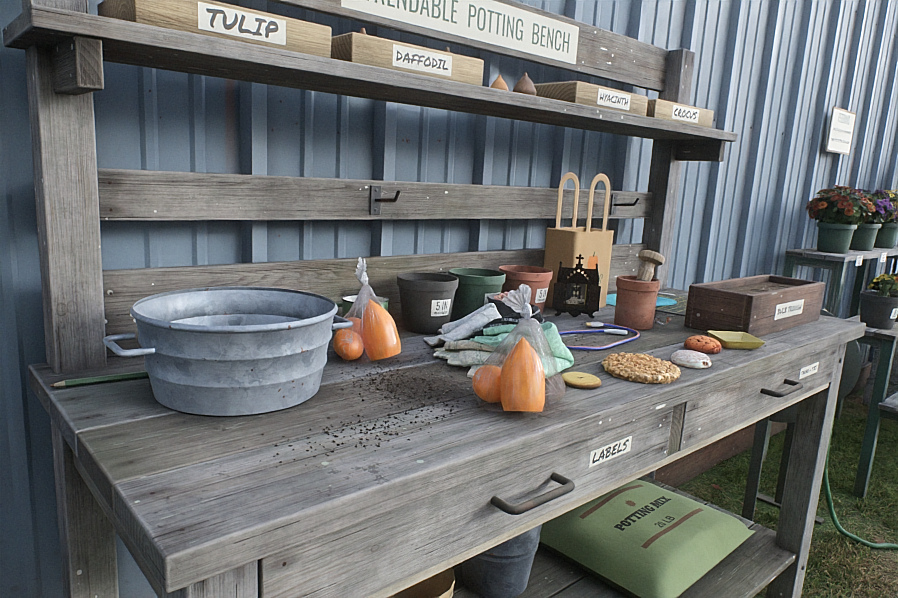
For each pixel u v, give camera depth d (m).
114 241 1.109
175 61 0.941
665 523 1.703
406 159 1.483
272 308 1.039
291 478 0.672
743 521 1.929
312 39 0.985
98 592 1.052
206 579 0.587
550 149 1.803
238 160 1.226
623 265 1.966
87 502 1.015
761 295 1.411
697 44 2.197
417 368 1.075
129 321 1.052
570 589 1.562
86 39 0.781
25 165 1.005
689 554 1.584
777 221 2.836
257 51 0.911
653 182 1.995
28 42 0.847
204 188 1.092
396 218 1.369
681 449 1.166
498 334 1.157
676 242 2.346
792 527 1.772
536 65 1.706
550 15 1.562
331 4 1.183
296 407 0.871
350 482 0.670
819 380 1.595
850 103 3.132
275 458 0.715
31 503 1.095
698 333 1.451
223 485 0.649
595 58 1.702
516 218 1.615
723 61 2.330
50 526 1.125
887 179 3.796
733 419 1.294
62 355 0.953
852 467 2.959
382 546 0.722
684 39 2.128
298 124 1.293
